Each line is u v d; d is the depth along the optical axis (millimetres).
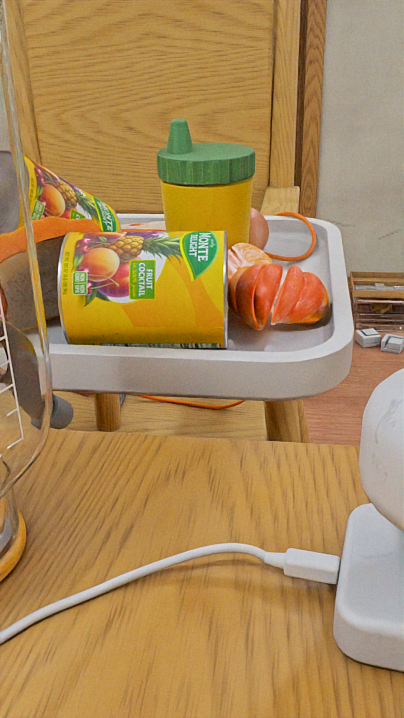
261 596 278
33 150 955
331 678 243
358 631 239
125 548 305
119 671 248
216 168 496
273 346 457
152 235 431
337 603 248
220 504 330
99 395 743
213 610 272
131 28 868
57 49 892
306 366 402
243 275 476
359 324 2323
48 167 963
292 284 461
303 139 2359
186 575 289
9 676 247
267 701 235
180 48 871
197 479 349
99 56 888
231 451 370
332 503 329
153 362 410
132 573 283
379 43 2211
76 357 415
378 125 2321
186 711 233
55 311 501
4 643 260
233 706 234
